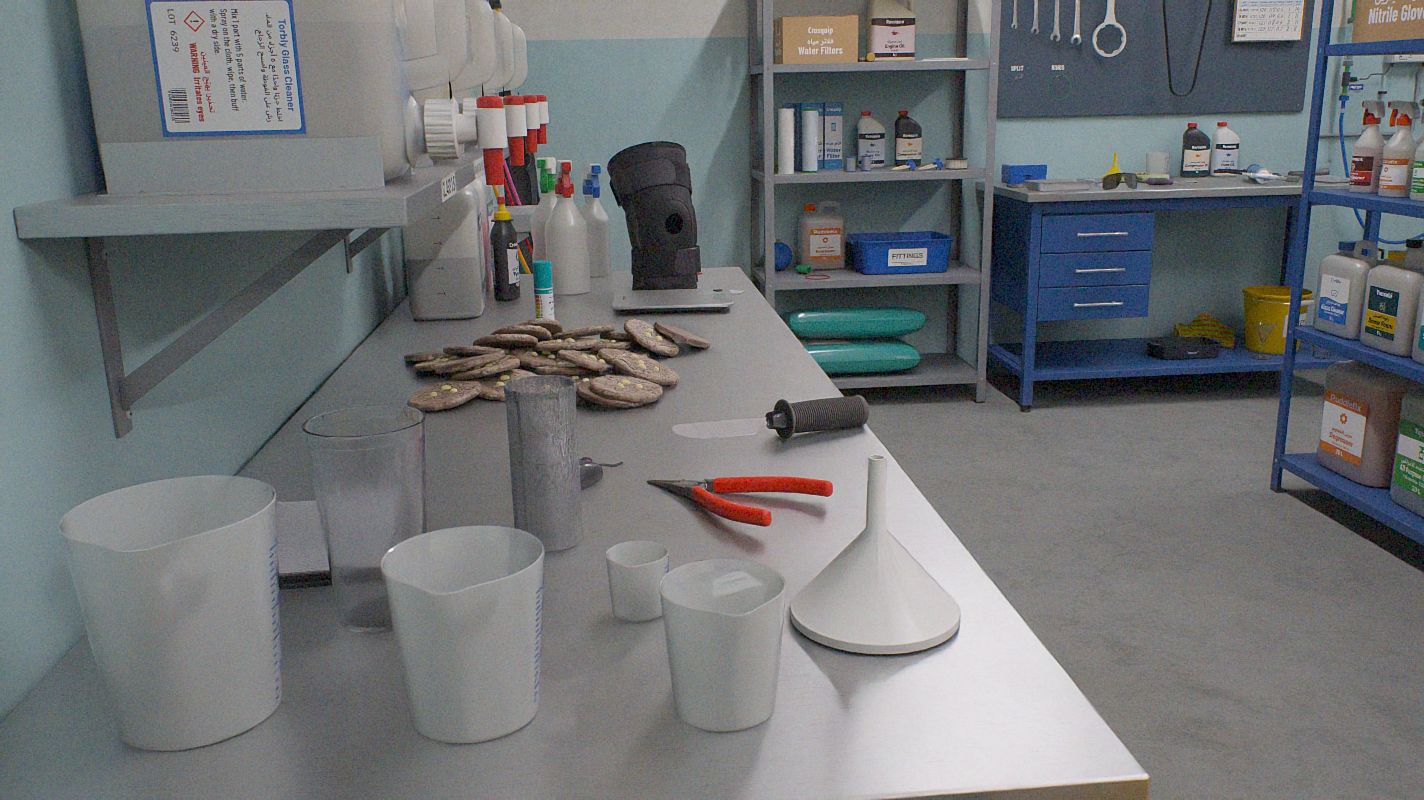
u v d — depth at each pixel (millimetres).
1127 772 671
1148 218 4565
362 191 892
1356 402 3431
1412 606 2923
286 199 834
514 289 2256
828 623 832
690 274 2311
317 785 674
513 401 984
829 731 720
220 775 686
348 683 791
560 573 966
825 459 1249
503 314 2113
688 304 2074
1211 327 5189
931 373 4895
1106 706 2483
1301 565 3183
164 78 889
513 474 1008
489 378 1554
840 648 821
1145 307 4657
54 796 669
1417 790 2169
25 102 839
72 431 890
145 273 1044
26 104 841
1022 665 797
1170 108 5084
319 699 771
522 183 4583
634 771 682
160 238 1083
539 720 740
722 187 5004
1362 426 3410
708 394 1527
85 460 910
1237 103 5107
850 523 1064
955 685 772
